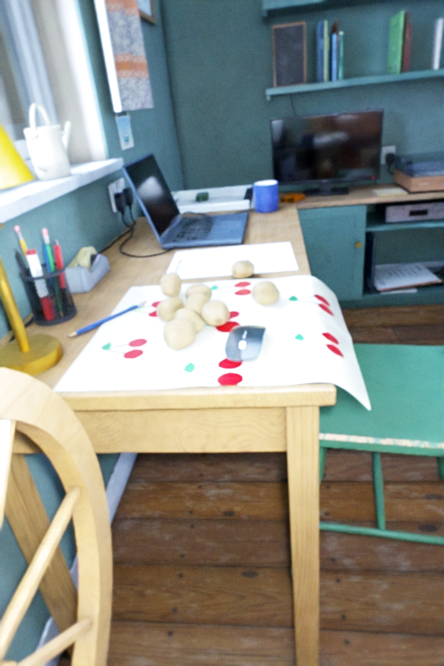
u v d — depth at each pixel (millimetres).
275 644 1000
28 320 875
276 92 2158
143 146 1858
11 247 911
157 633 1047
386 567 1133
